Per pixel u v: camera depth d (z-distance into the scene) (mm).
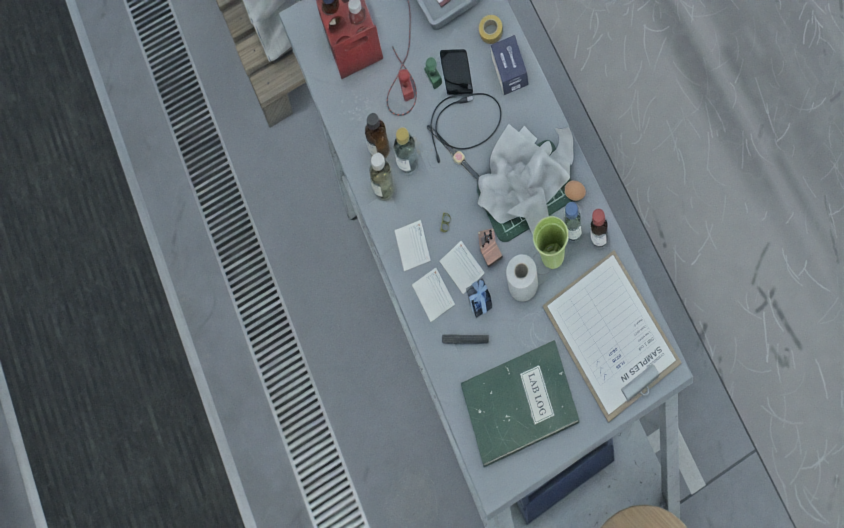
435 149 4441
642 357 4147
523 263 4217
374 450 5002
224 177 5475
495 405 4088
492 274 4273
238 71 5641
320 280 5269
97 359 5167
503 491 4006
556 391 4100
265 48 5462
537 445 4057
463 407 4109
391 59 4585
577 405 4101
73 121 5567
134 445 5032
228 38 5704
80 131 5550
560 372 4122
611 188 5384
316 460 4999
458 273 4276
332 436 5027
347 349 5157
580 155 4425
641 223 5322
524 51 4582
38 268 5319
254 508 4932
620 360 4145
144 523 4918
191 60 5667
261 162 5474
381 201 4382
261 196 5416
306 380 5126
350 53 4506
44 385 5133
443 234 4331
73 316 5238
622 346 4162
